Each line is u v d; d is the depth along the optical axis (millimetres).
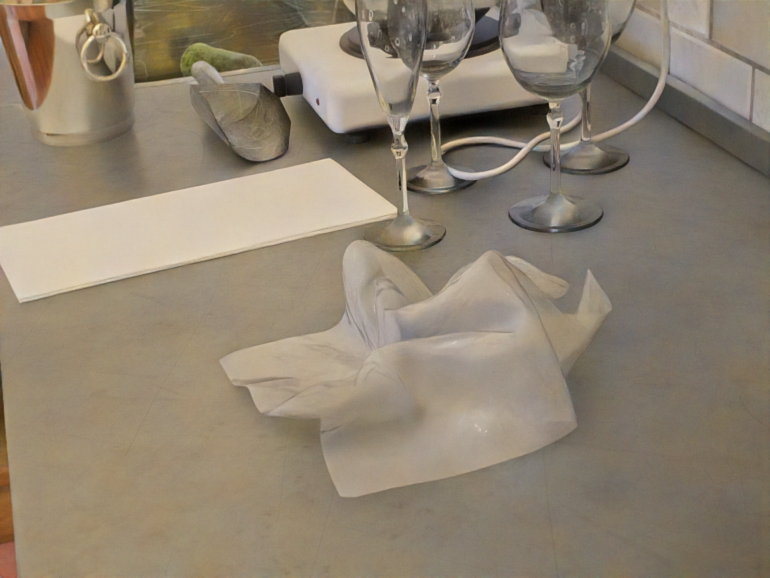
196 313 934
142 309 945
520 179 1126
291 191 1124
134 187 1160
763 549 663
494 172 1113
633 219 1037
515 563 665
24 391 849
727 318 883
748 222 1020
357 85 1196
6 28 1219
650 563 659
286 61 1343
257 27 1903
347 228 1053
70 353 892
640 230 1018
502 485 726
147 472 757
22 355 893
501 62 1229
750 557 658
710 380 813
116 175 1190
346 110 1196
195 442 783
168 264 1003
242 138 1255
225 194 1126
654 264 963
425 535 690
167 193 1138
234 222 1071
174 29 1872
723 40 1166
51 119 1252
